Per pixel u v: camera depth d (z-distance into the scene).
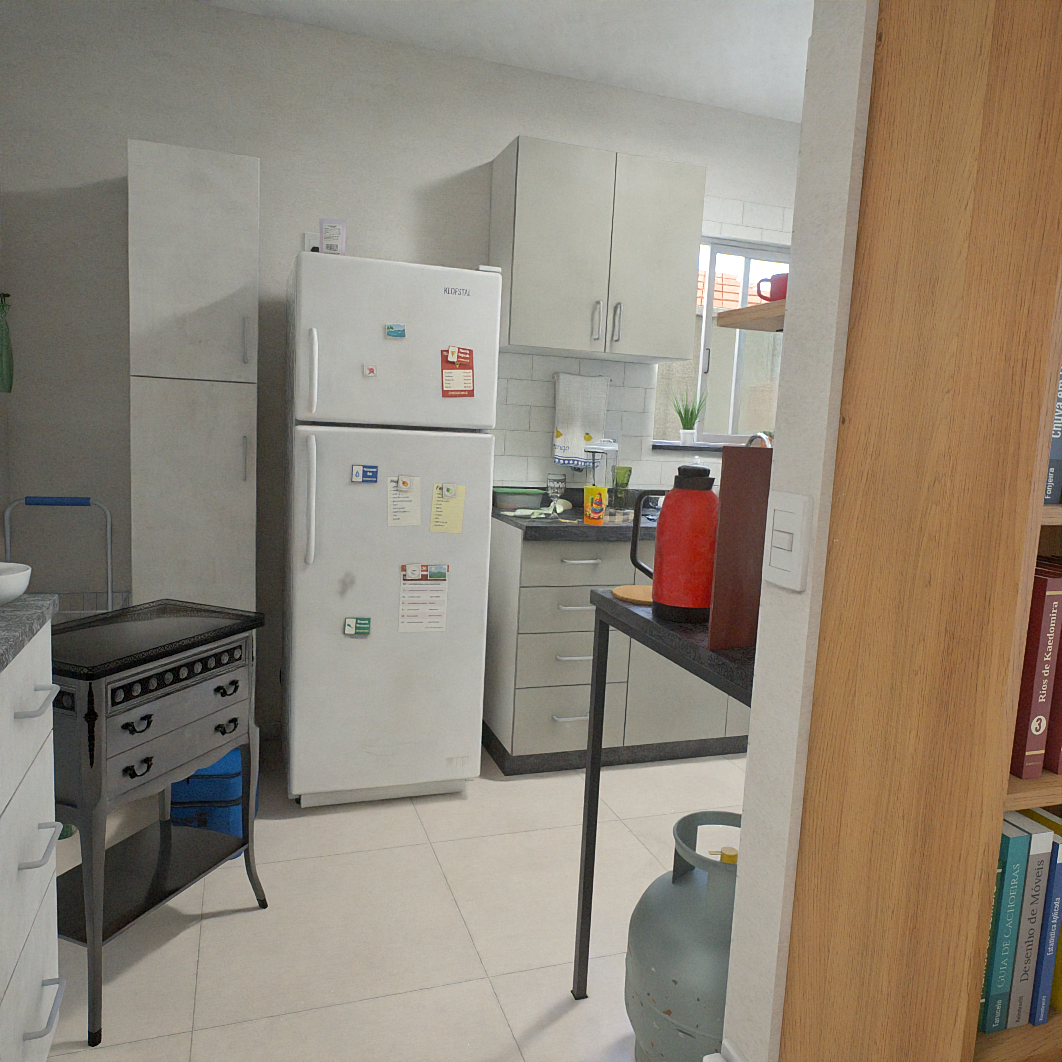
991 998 0.904
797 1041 1.091
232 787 2.256
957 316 0.854
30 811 1.306
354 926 2.019
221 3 2.736
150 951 1.889
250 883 2.058
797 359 1.076
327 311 2.360
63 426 2.773
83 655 1.635
